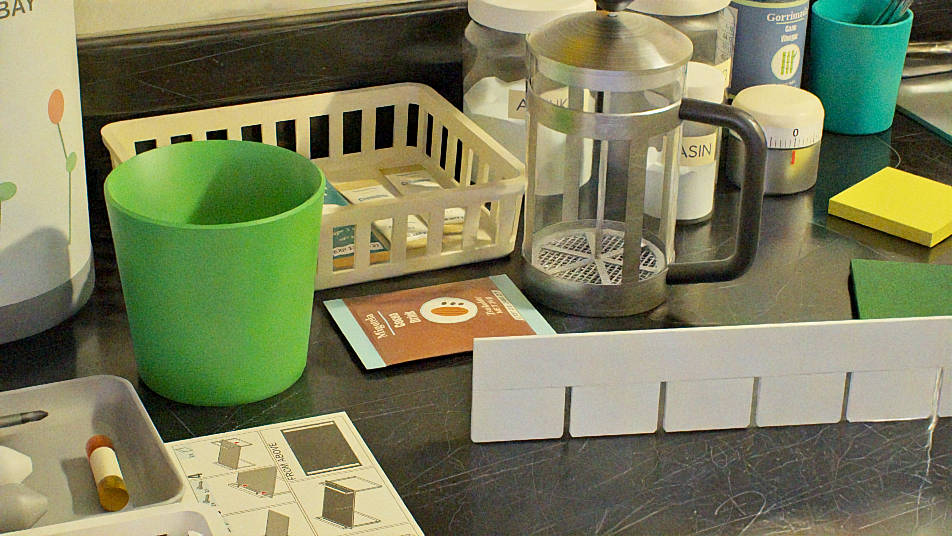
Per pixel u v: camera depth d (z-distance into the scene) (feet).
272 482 3.080
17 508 2.868
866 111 4.472
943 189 4.141
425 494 3.063
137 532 2.726
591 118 3.456
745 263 3.590
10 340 3.480
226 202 3.469
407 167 4.208
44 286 3.494
